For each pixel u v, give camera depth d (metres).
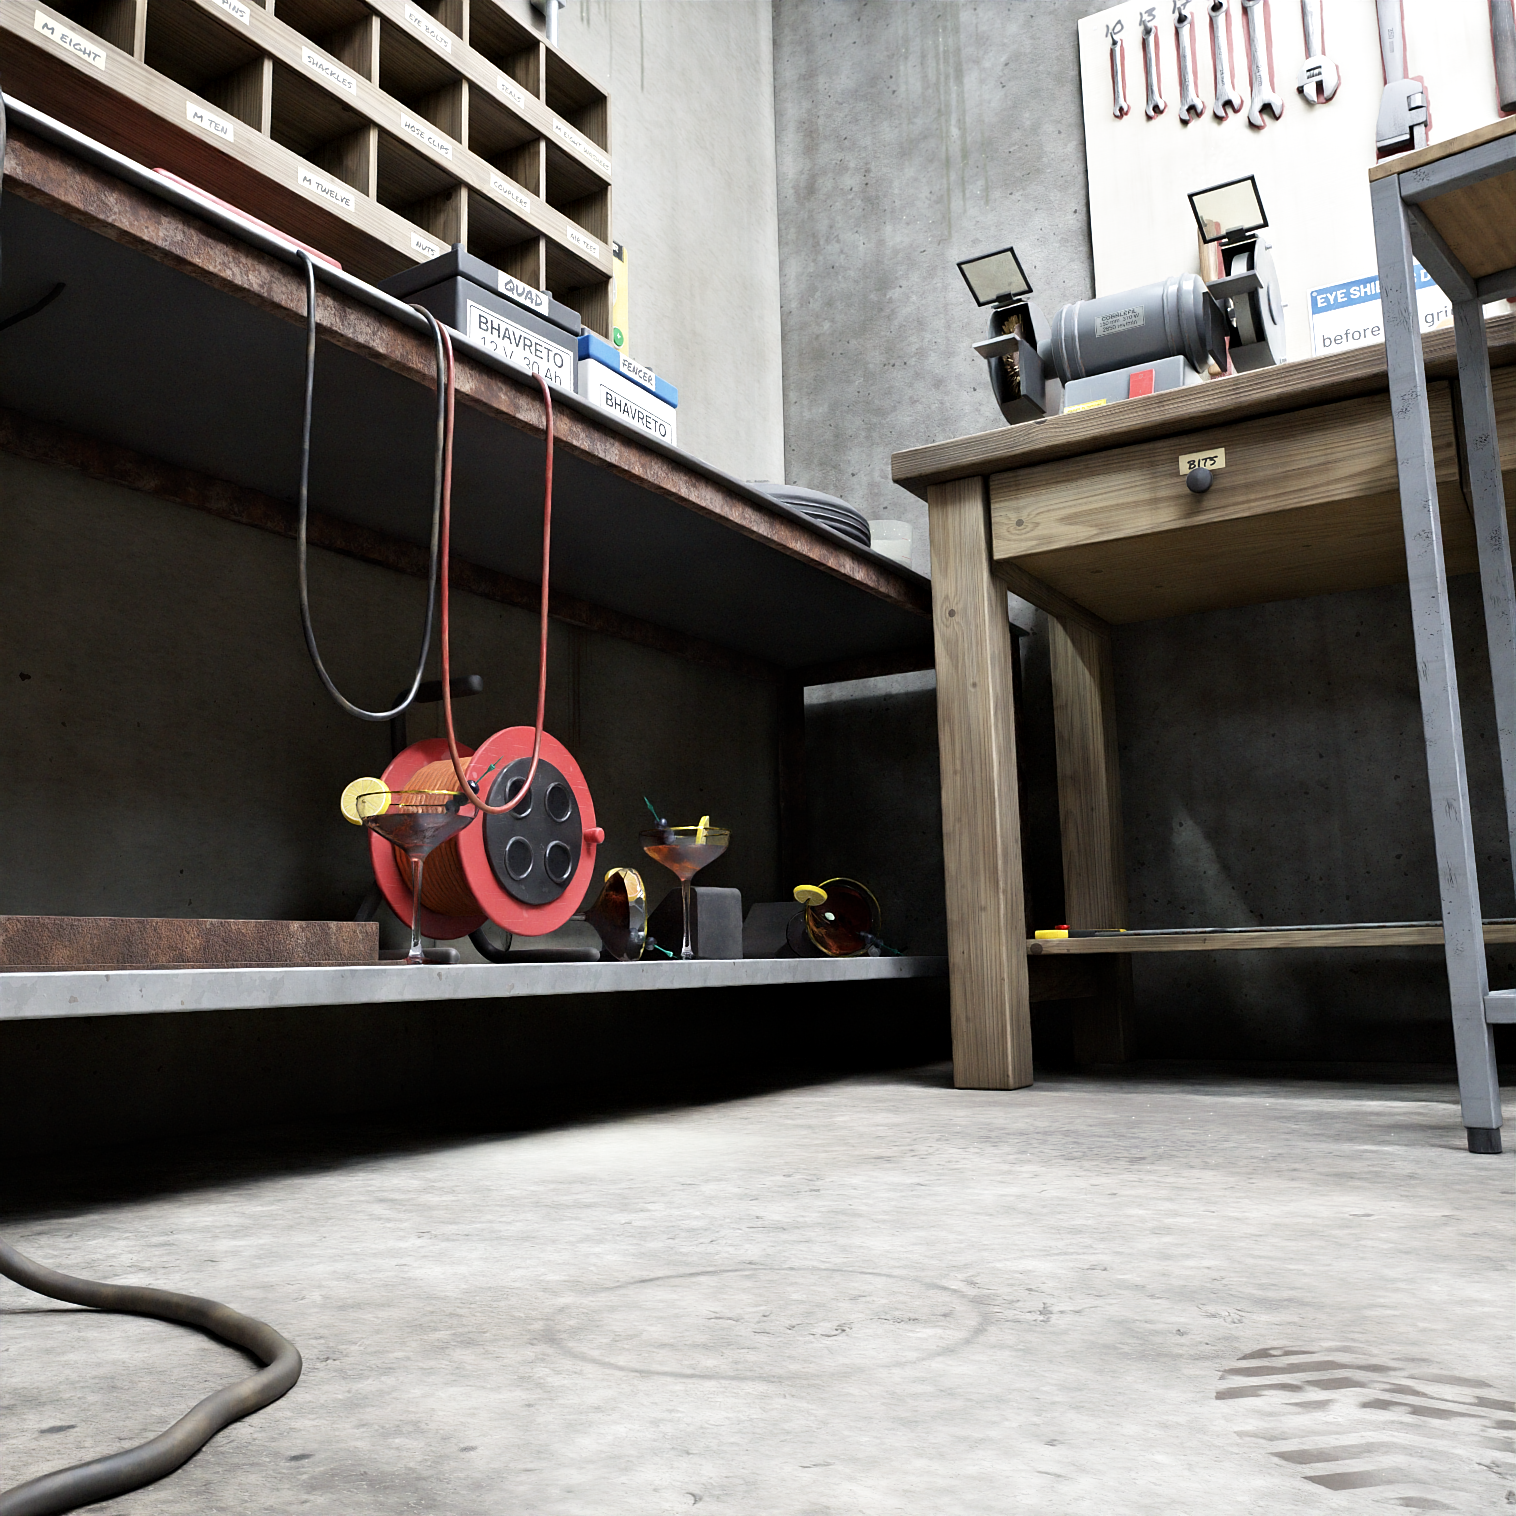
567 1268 0.827
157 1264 0.867
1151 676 2.462
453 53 1.834
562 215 2.003
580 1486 0.479
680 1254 0.860
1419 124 2.295
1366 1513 0.440
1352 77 2.386
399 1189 1.144
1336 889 2.262
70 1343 0.683
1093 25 2.651
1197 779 2.399
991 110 2.766
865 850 2.713
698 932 1.879
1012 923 1.924
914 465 2.008
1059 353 2.022
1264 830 2.331
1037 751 2.555
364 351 1.232
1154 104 2.558
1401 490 1.298
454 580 1.976
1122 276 2.559
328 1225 0.987
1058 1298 0.727
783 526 1.833
